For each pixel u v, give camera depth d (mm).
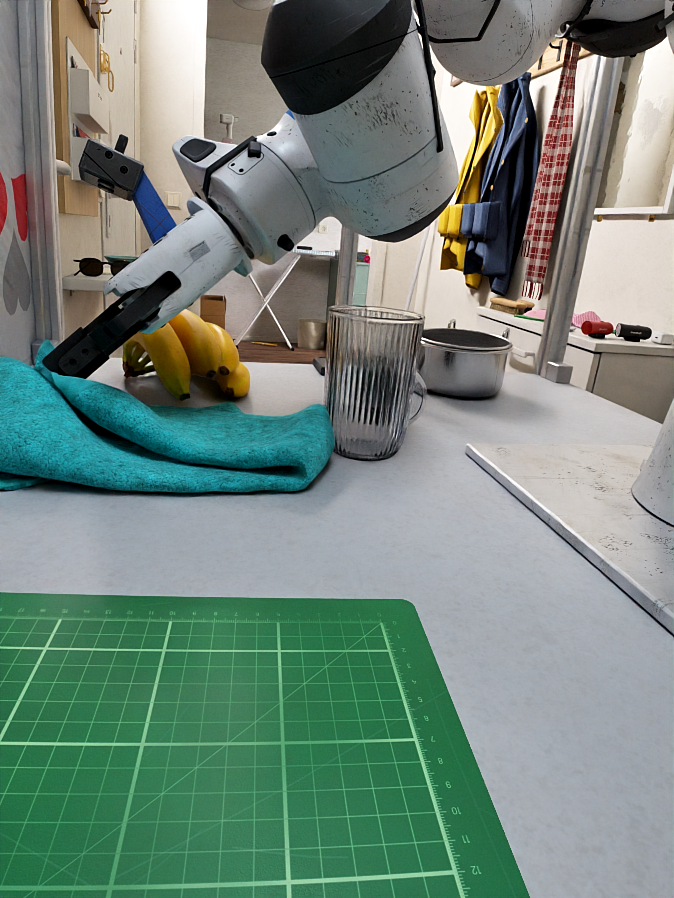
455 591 312
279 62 340
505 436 585
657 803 194
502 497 438
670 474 398
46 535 330
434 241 2990
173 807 178
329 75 334
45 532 333
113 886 153
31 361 698
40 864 156
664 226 1492
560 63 1891
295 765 197
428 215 409
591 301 1787
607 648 275
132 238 2466
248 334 5350
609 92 756
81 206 1302
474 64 499
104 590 286
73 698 216
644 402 1401
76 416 428
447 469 484
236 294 5200
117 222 1995
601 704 239
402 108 356
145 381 669
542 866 171
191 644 251
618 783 201
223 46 4485
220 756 198
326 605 287
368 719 219
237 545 339
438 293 2942
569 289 850
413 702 230
